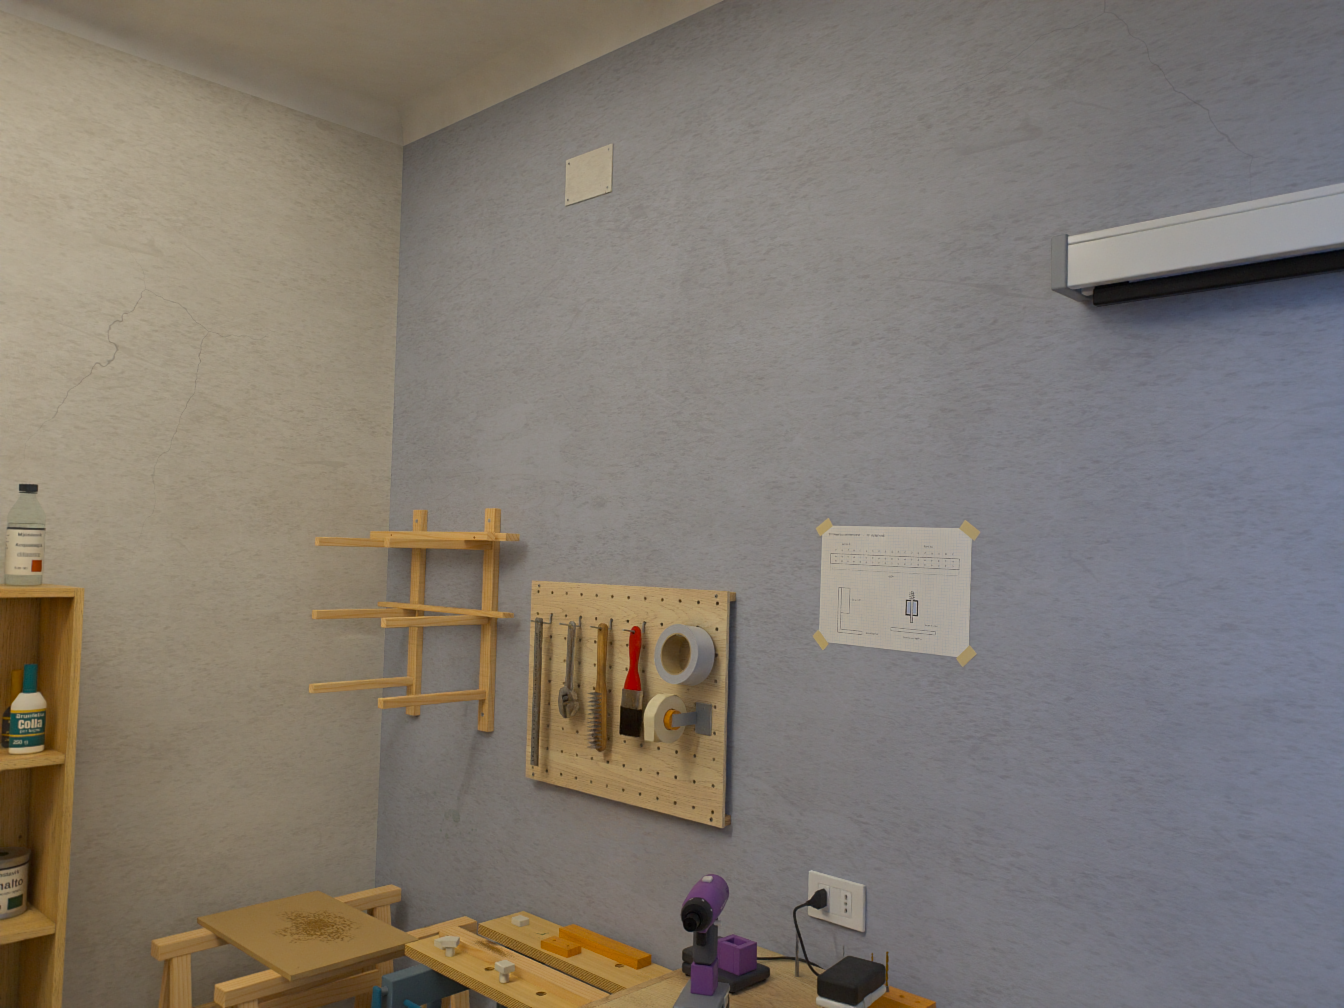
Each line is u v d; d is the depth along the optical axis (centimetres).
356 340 289.8
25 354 232.6
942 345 178.8
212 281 262.0
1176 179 153.9
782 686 198.3
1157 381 154.2
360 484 289.9
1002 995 165.6
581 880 233.7
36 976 219.8
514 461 258.2
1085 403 161.4
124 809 245.6
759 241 207.9
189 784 256.2
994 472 171.1
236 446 265.6
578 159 246.8
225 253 264.4
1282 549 141.9
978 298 174.6
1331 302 139.5
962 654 173.2
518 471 256.9
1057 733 161.7
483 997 255.5
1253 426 145.1
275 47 258.9
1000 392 171.1
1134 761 153.7
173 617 254.1
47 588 213.0
